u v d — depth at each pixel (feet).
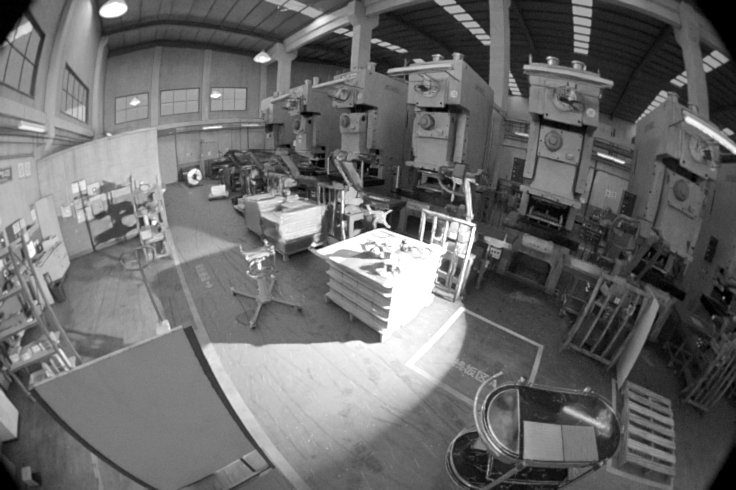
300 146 24.696
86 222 11.422
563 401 3.103
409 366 7.505
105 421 1.239
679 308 5.097
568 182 9.657
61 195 8.872
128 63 23.585
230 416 2.644
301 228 13.873
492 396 3.498
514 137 30.585
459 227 9.686
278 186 20.669
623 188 20.669
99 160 10.936
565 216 12.656
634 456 2.388
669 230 5.744
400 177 21.960
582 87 6.918
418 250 9.773
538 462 2.201
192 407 2.155
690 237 4.869
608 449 1.871
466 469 3.712
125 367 1.470
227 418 2.611
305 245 14.541
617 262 6.537
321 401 6.141
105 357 1.300
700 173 3.178
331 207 15.637
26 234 5.212
